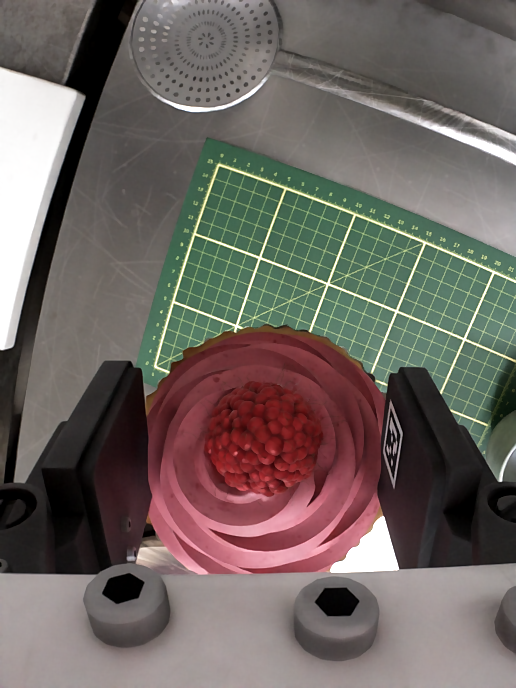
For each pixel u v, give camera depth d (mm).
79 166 345
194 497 98
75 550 70
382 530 437
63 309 378
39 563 58
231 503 98
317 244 367
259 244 366
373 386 138
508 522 79
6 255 348
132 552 91
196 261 369
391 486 114
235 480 92
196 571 122
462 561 84
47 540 62
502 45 328
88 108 458
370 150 350
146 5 289
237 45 323
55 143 325
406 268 374
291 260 370
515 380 399
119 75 326
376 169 354
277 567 119
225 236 364
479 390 401
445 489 87
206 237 364
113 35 433
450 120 342
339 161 352
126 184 352
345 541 123
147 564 424
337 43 326
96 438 79
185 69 320
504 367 396
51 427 407
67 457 72
